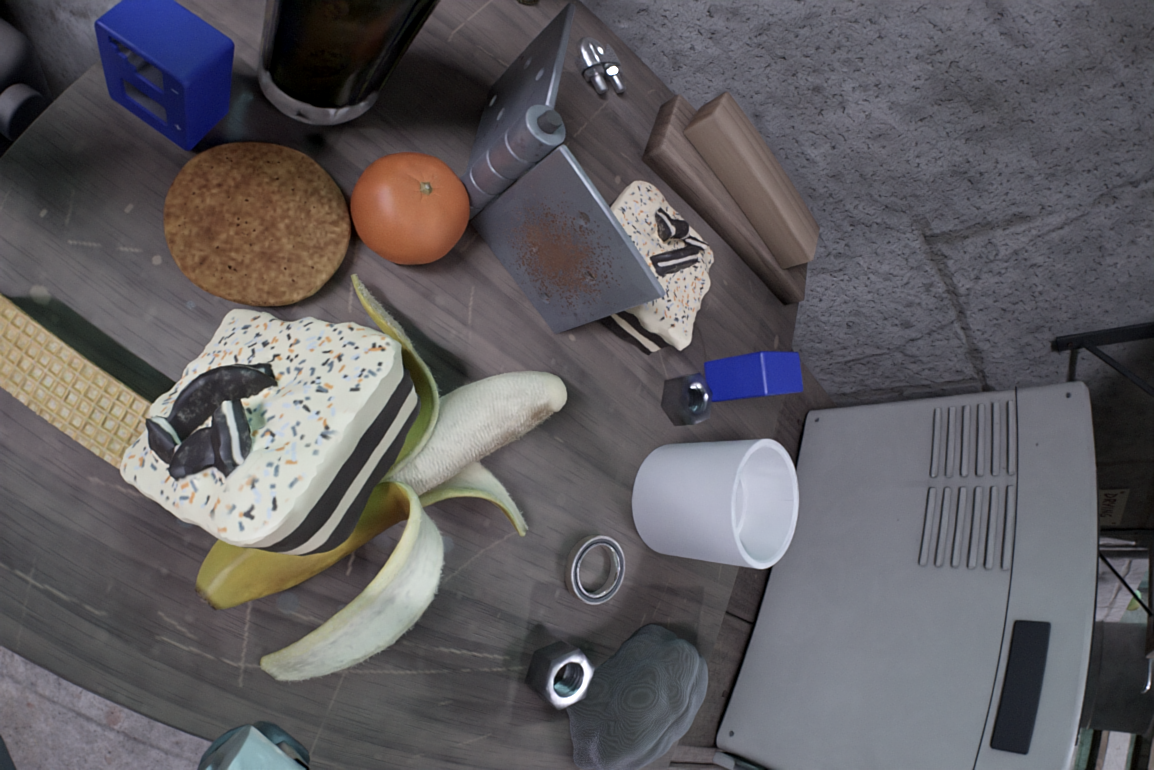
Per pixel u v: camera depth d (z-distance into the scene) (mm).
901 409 453
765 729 387
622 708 239
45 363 120
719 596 332
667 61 349
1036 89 219
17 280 128
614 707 242
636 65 345
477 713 222
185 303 170
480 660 227
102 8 427
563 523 263
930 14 223
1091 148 223
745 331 378
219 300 178
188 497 115
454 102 250
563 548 262
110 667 135
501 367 252
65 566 132
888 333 506
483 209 254
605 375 290
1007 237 328
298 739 173
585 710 246
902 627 346
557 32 198
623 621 280
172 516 160
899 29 243
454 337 239
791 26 280
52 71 581
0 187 122
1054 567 266
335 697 186
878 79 283
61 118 136
